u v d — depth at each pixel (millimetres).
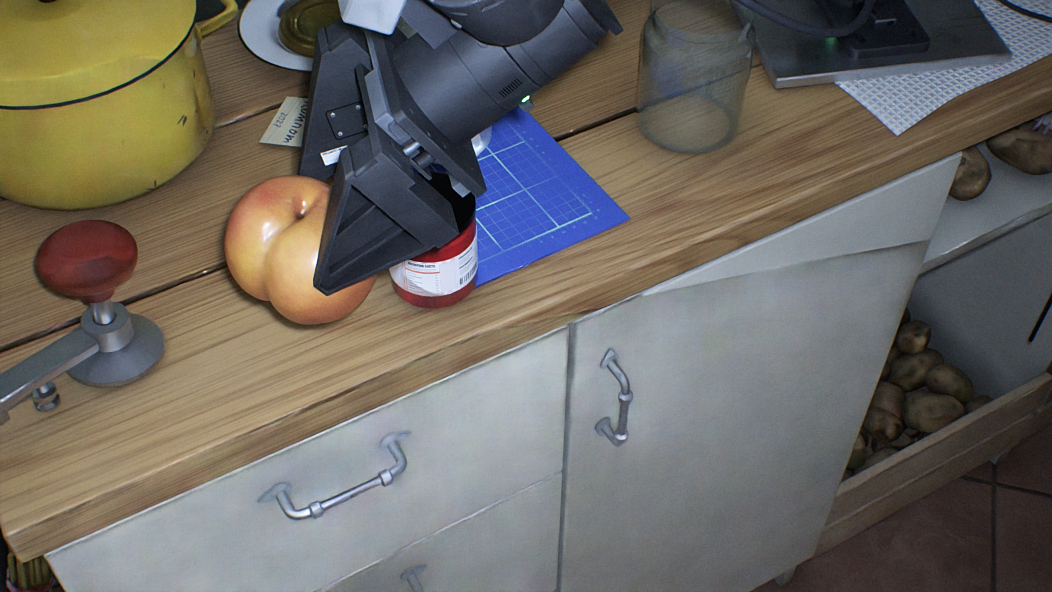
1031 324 1591
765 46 1043
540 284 869
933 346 1795
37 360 774
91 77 840
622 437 984
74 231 754
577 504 1098
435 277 821
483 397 896
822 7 1074
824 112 1002
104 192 906
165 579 843
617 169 954
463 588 1094
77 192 900
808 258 1009
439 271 817
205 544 839
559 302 862
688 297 951
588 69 1042
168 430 781
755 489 1296
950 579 1649
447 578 1064
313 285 640
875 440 1677
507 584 1136
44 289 866
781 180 945
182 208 923
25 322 844
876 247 1059
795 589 1638
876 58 1031
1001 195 1271
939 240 1225
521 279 873
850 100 1013
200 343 831
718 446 1171
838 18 1054
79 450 771
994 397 1715
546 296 861
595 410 997
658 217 916
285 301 656
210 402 797
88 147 872
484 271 874
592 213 916
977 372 1727
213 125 976
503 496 1015
